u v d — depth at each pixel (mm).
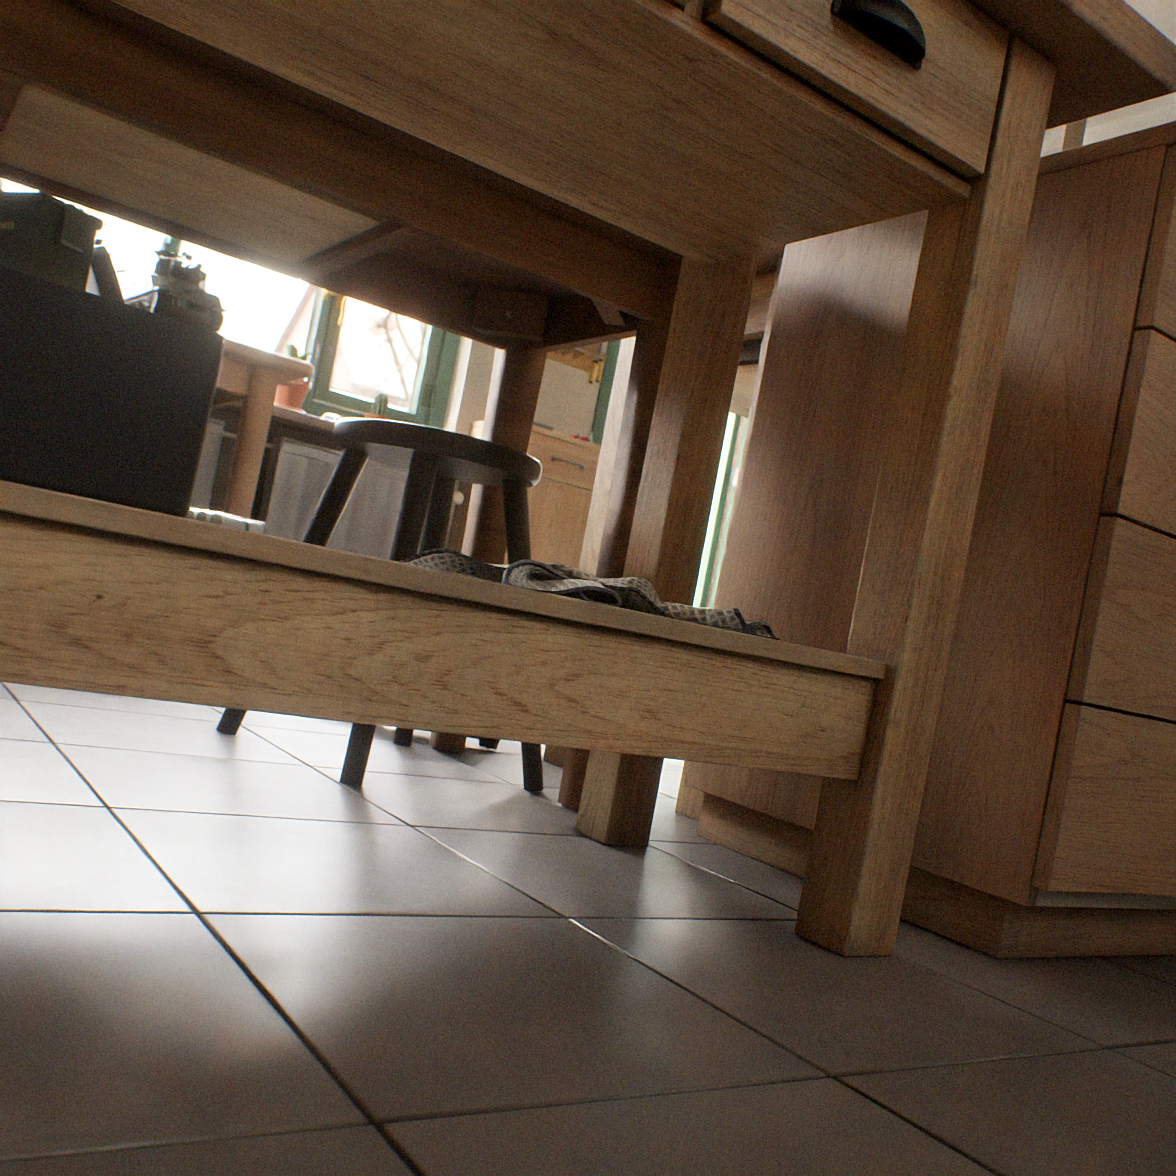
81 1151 445
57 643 621
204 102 1136
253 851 952
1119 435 1046
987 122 970
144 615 645
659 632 842
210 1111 493
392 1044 604
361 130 1230
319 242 1462
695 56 842
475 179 1309
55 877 780
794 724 940
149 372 691
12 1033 532
